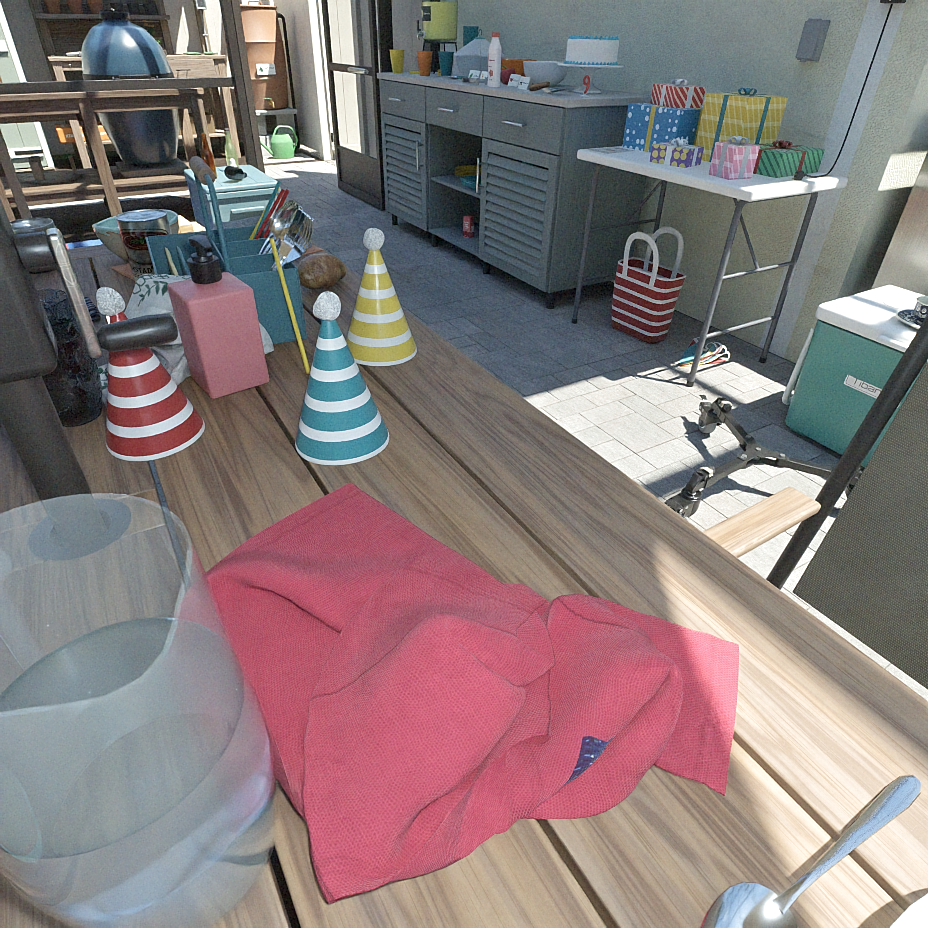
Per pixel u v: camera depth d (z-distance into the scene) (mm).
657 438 2063
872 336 1761
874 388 1803
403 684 375
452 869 335
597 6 2891
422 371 821
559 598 470
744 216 2561
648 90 2786
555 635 452
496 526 569
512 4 3380
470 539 554
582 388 2342
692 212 2775
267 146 6348
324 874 313
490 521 574
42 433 481
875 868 338
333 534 552
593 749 367
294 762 380
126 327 483
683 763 384
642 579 516
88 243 3376
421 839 344
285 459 650
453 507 590
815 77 2166
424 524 569
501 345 2648
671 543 553
